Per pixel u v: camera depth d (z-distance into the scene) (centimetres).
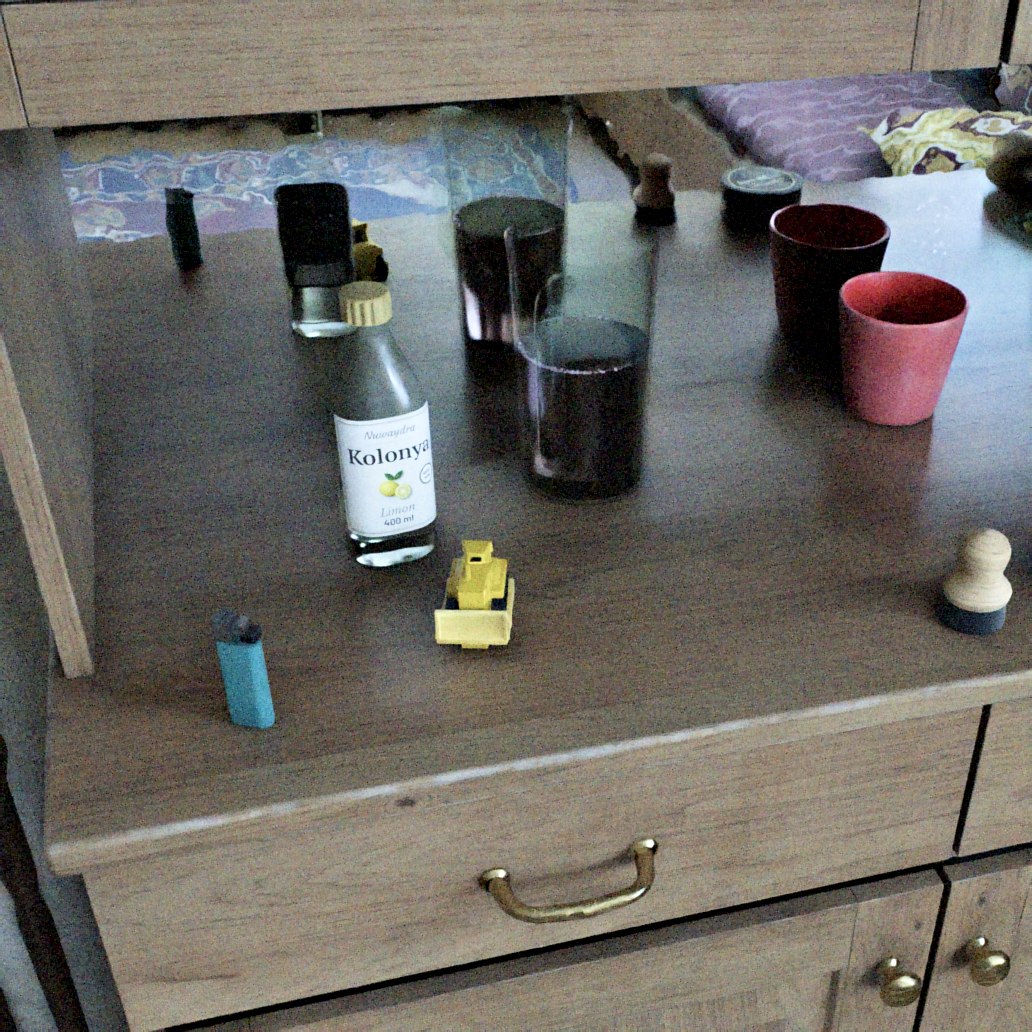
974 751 100.1
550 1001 101.5
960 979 115.3
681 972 104.0
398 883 90.0
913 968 112.4
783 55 77.8
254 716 86.5
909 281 120.2
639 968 102.3
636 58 75.5
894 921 108.0
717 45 76.4
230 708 86.6
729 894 100.3
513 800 88.6
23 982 144.9
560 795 89.6
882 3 77.7
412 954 94.3
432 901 91.9
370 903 90.3
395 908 91.2
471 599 90.9
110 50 68.0
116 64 68.4
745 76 77.9
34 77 67.7
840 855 101.3
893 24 78.6
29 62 67.3
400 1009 97.3
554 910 89.7
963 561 94.8
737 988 107.2
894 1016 115.7
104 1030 152.3
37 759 129.3
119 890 83.5
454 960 95.9
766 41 77.0
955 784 100.4
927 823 102.1
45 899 139.2
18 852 125.2
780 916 104.1
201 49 69.1
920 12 78.6
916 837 102.7
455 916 93.3
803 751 93.8
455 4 71.3
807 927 105.2
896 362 114.2
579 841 92.6
